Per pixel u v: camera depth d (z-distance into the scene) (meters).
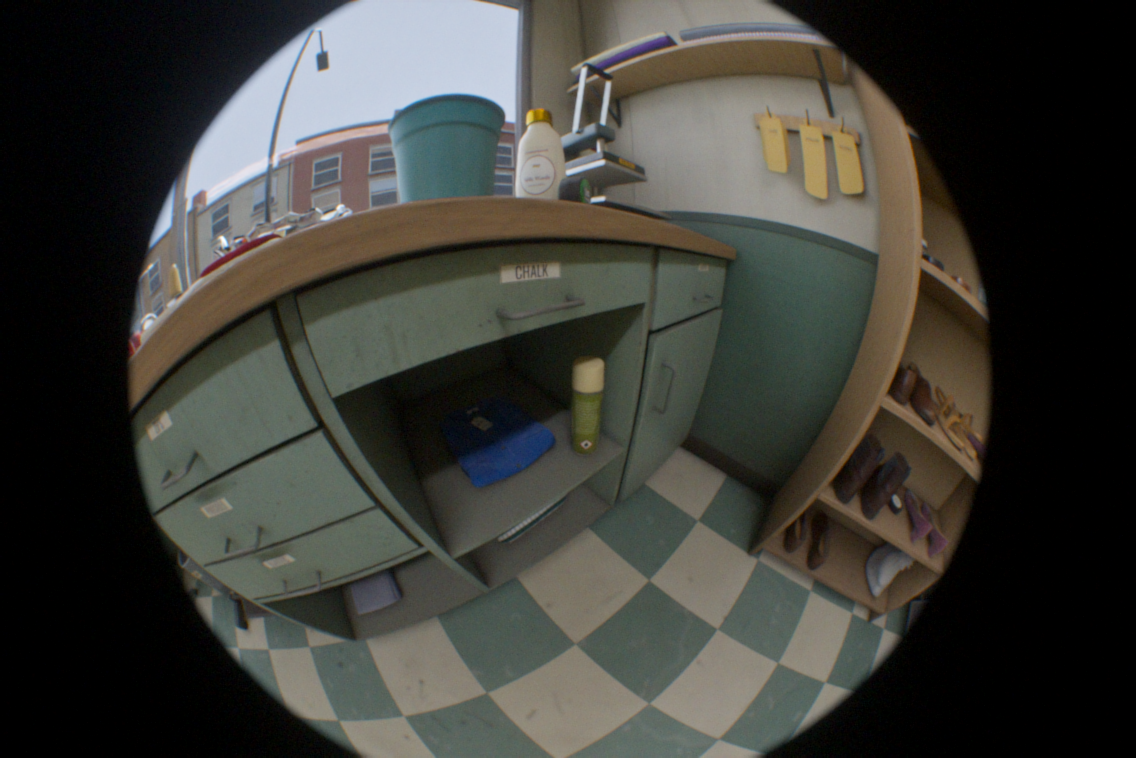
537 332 0.722
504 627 0.441
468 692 0.227
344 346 0.150
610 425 0.596
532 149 0.299
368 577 0.407
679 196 0.666
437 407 0.743
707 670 0.238
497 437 0.606
